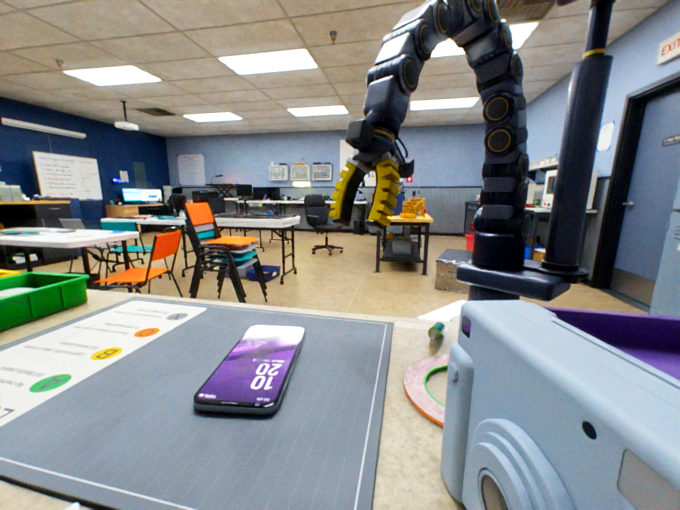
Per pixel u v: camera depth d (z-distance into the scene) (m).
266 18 3.021
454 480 0.179
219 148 9.069
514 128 0.553
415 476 0.197
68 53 3.857
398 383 0.293
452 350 0.179
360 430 0.231
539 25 3.151
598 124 0.528
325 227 5.322
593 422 0.093
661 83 2.783
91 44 3.601
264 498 0.179
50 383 0.289
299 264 4.736
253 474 0.195
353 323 0.423
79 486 0.188
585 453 0.096
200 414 0.247
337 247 5.629
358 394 0.272
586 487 0.096
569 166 0.550
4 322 0.402
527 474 0.111
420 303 3.056
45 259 4.569
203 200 5.757
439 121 7.226
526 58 3.907
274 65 4.102
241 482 0.189
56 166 6.096
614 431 0.086
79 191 6.531
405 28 0.372
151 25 3.180
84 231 2.737
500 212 0.604
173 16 3.013
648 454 0.078
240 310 0.468
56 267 4.490
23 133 5.970
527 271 0.602
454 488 0.180
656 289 2.094
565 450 0.103
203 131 8.483
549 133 4.898
